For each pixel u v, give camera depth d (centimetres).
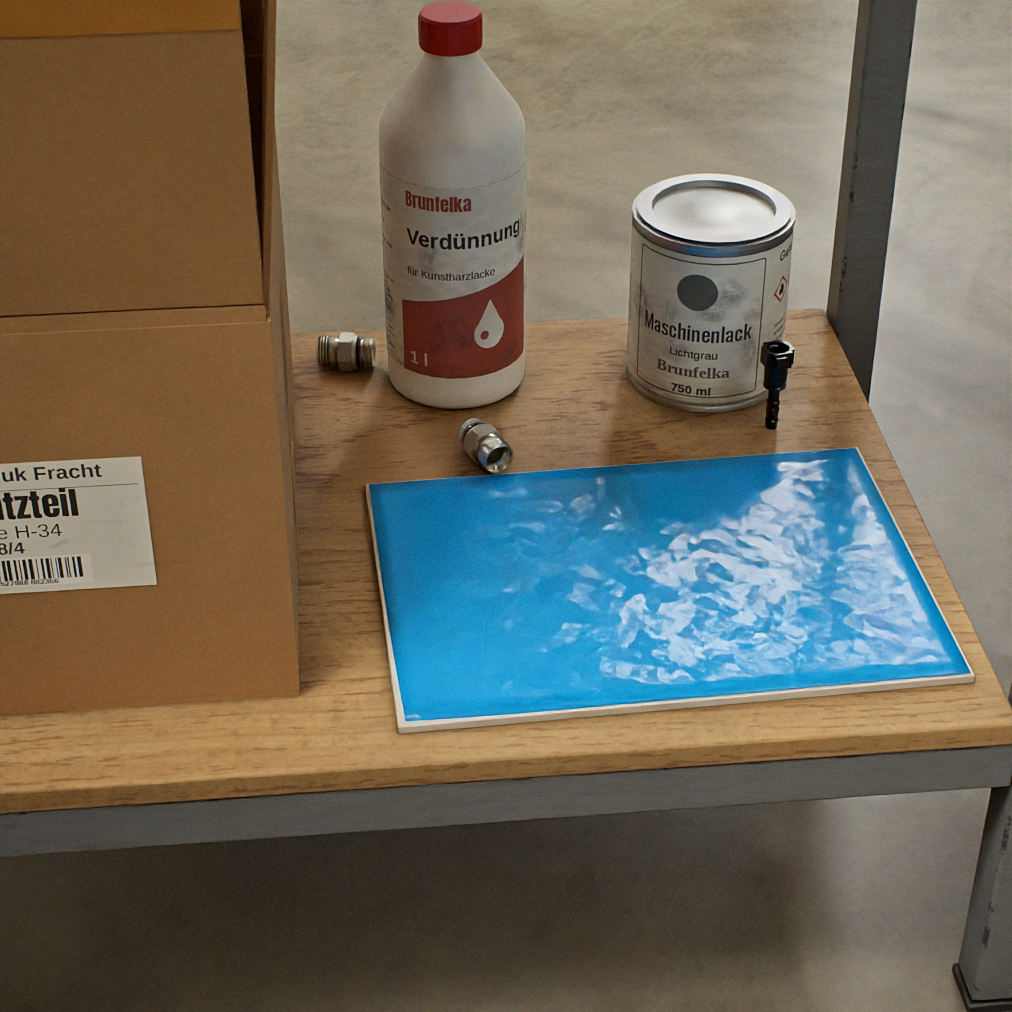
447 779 98.6
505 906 119.2
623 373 128.6
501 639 105.0
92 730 99.8
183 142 83.4
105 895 119.8
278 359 98.0
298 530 114.1
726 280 119.4
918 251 189.2
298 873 121.4
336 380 127.8
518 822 125.1
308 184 200.9
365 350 127.7
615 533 113.0
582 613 106.8
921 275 185.2
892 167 127.4
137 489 93.8
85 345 89.2
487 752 98.5
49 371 89.8
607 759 98.9
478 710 100.3
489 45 231.6
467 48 114.0
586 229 192.8
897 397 167.3
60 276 86.9
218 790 97.4
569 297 181.5
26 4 78.8
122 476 93.3
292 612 98.9
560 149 208.0
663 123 213.5
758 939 117.0
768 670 102.9
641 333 124.3
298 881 120.8
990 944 109.4
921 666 103.2
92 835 98.4
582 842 123.7
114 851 122.9
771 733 99.7
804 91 220.7
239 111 82.7
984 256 188.4
